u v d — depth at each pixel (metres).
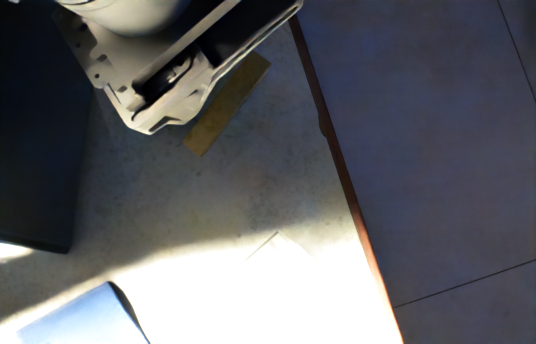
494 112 1.500
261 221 0.599
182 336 0.588
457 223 1.471
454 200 1.478
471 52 1.518
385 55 1.521
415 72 1.515
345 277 0.592
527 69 1.510
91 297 0.588
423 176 1.486
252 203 0.601
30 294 0.595
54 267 0.598
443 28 1.526
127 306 0.592
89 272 0.597
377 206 1.480
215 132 0.590
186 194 0.604
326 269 0.593
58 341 0.579
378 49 1.523
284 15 0.436
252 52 0.598
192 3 0.414
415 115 1.503
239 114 0.612
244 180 0.604
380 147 1.496
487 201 1.476
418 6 1.534
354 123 1.504
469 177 1.483
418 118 1.502
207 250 0.597
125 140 0.611
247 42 0.430
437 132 1.497
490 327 1.442
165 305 0.592
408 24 1.529
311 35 1.531
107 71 0.427
